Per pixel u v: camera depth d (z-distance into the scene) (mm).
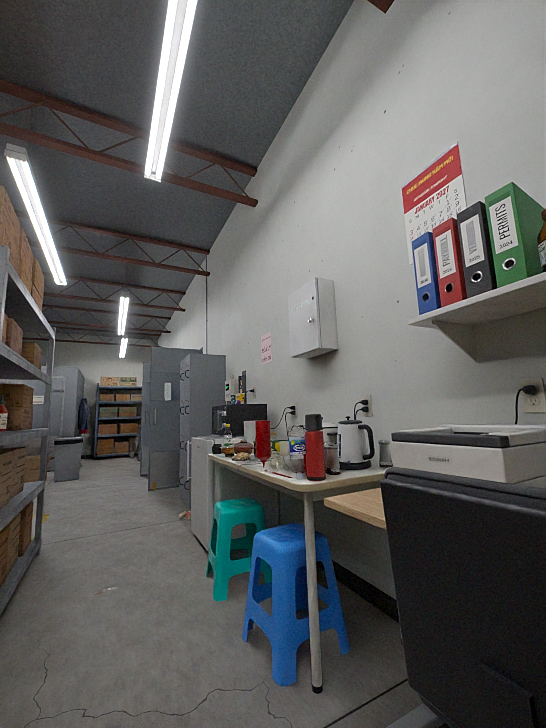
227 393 3567
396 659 1316
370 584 1713
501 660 474
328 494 1326
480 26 1294
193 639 1480
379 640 1429
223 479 2475
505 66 1203
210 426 3846
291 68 2405
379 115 1786
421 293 1181
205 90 2543
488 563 484
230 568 1839
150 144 2216
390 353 1652
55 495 4549
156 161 2416
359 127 1933
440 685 563
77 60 2299
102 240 4593
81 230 4336
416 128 1557
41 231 3241
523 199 952
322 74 2316
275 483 1385
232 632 1518
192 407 3781
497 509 470
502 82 1211
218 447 2335
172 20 1530
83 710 1136
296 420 2464
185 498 3788
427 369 1454
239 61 2344
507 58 1198
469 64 1329
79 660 1375
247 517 1943
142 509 3671
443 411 1377
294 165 2641
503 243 935
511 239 917
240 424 2616
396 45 1692
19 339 1964
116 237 4531
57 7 2002
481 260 990
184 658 1365
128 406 9773
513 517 452
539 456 899
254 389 3200
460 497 518
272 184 3009
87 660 1374
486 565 487
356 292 1903
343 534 1927
